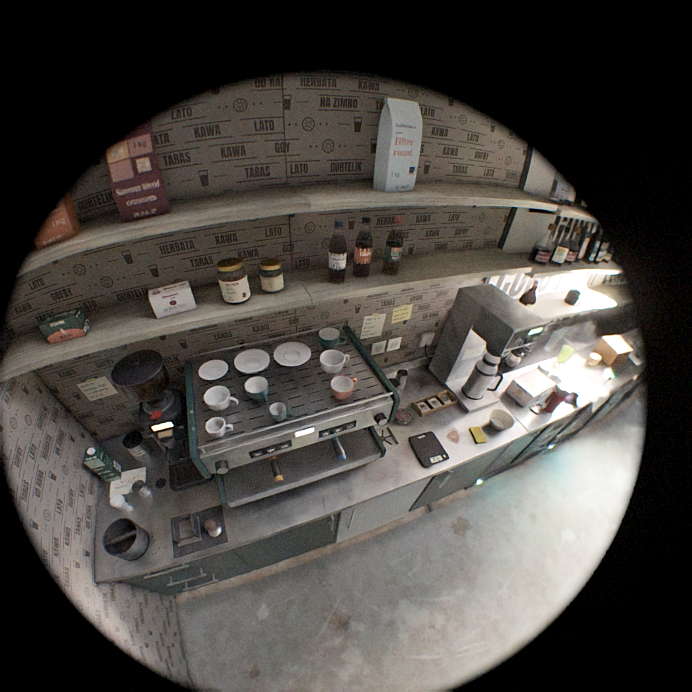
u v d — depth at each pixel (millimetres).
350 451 1319
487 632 1523
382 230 1110
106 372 1127
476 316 1339
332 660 1468
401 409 1554
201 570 1330
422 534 1972
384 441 1495
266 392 1001
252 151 776
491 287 1415
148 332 838
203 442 911
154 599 1404
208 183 799
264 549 1437
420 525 2016
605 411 2405
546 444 2262
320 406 1016
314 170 873
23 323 846
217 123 687
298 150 814
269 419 975
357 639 1545
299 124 758
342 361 1113
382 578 1783
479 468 1807
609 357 1864
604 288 1956
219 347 1248
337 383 1053
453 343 1546
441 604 1662
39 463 897
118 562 1043
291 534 1394
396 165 780
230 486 1199
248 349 1233
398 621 1607
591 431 2555
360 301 1333
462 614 1613
